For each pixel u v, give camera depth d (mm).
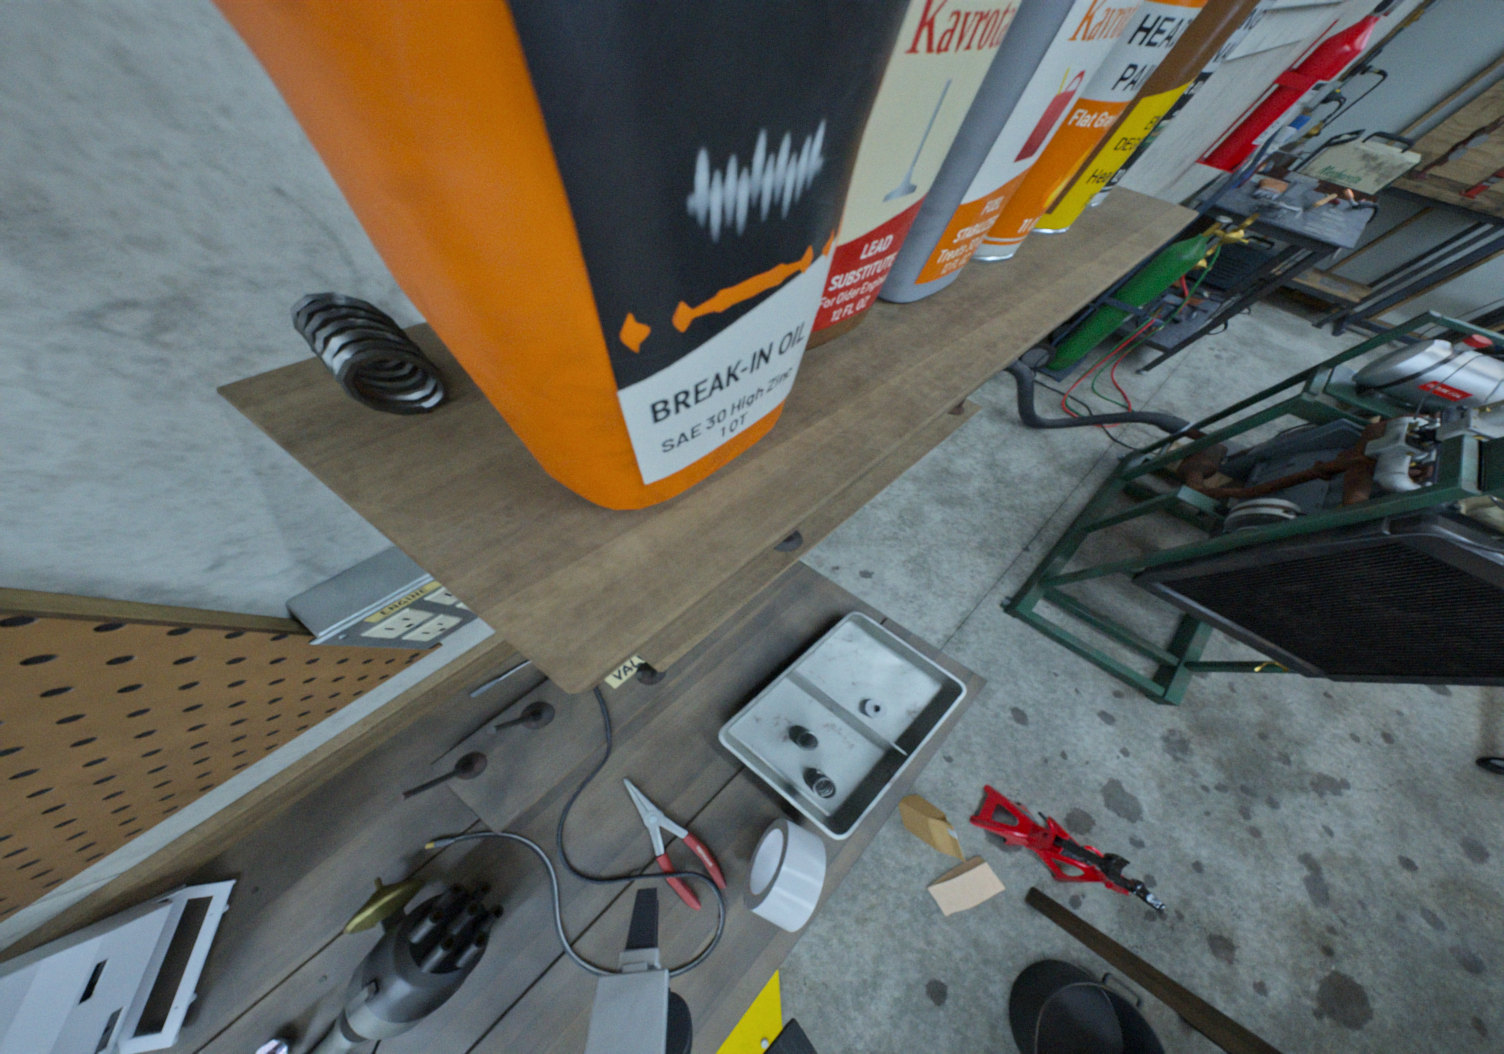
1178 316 2523
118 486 155
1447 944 1221
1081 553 1830
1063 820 1290
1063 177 215
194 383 147
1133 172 857
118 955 353
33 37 87
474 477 141
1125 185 904
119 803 265
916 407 182
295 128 118
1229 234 1693
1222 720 1503
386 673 366
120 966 353
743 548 137
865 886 1160
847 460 162
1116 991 1019
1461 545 751
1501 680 884
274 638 242
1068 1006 1072
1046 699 1481
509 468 144
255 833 457
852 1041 1005
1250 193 2002
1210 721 1497
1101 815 1308
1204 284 3026
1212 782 1391
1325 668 1122
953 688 592
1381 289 2841
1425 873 1312
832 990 1047
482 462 144
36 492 142
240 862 444
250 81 108
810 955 1076
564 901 453
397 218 54
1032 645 1582
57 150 98
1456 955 1210
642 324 69
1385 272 3053
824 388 182
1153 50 169
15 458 132
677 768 527
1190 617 1682
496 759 484
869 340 204
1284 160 2413
